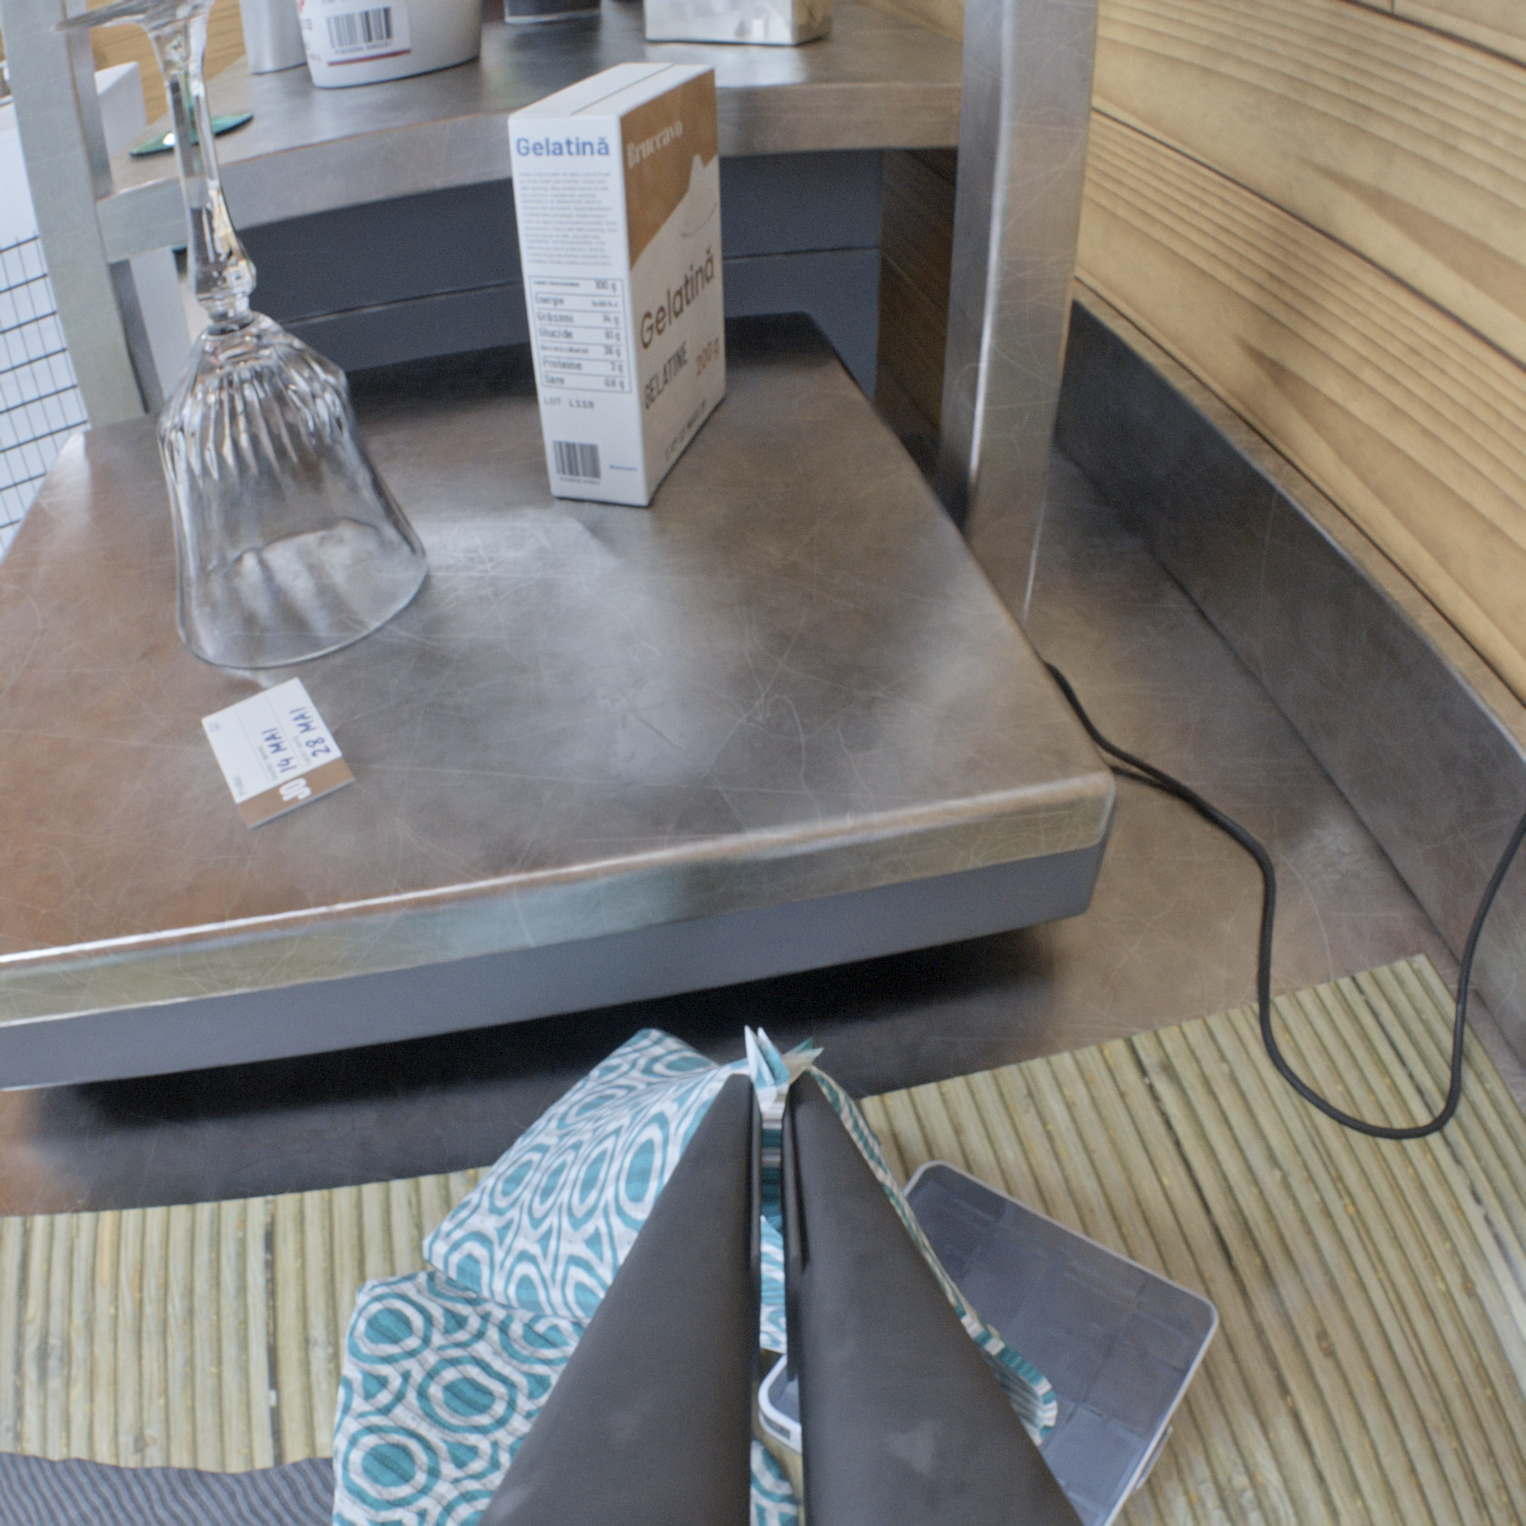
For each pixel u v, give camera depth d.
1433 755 0.341
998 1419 0.085
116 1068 0.294
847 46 0.573
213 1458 0.235
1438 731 0.337
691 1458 0.080
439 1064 0.325
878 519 0.370
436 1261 0.261
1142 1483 0.222
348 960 0.266
